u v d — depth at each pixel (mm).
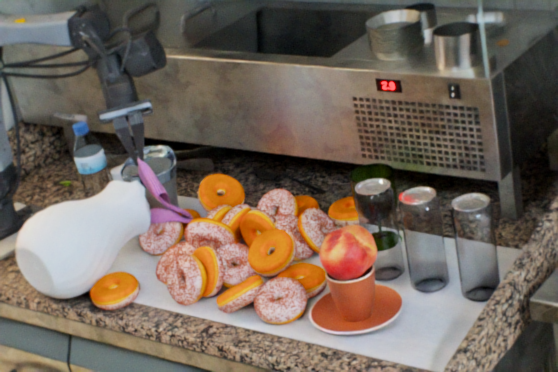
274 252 2161
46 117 2760
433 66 2137
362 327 1990
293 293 2059
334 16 2534
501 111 2087
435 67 2131
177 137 2543
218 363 2078
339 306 2004
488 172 2130
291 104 2319
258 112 2377
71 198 2691
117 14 2754
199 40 2480
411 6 2352
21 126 2814
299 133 2342
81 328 2265
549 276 2022
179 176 2695
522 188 2358
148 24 2642
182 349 2118
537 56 2168
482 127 2093
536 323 2016
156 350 2163
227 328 2087
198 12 2581
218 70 2386
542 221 2011
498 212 2289
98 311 2218
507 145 2123
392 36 2170
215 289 2162
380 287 2077
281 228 2213
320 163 2626
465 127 2130
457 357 1822
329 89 2248
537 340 2043
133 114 2303
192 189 2622
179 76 2456
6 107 2823
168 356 2151
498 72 2062
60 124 2743
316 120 2302
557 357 1945
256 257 2173
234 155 2746
